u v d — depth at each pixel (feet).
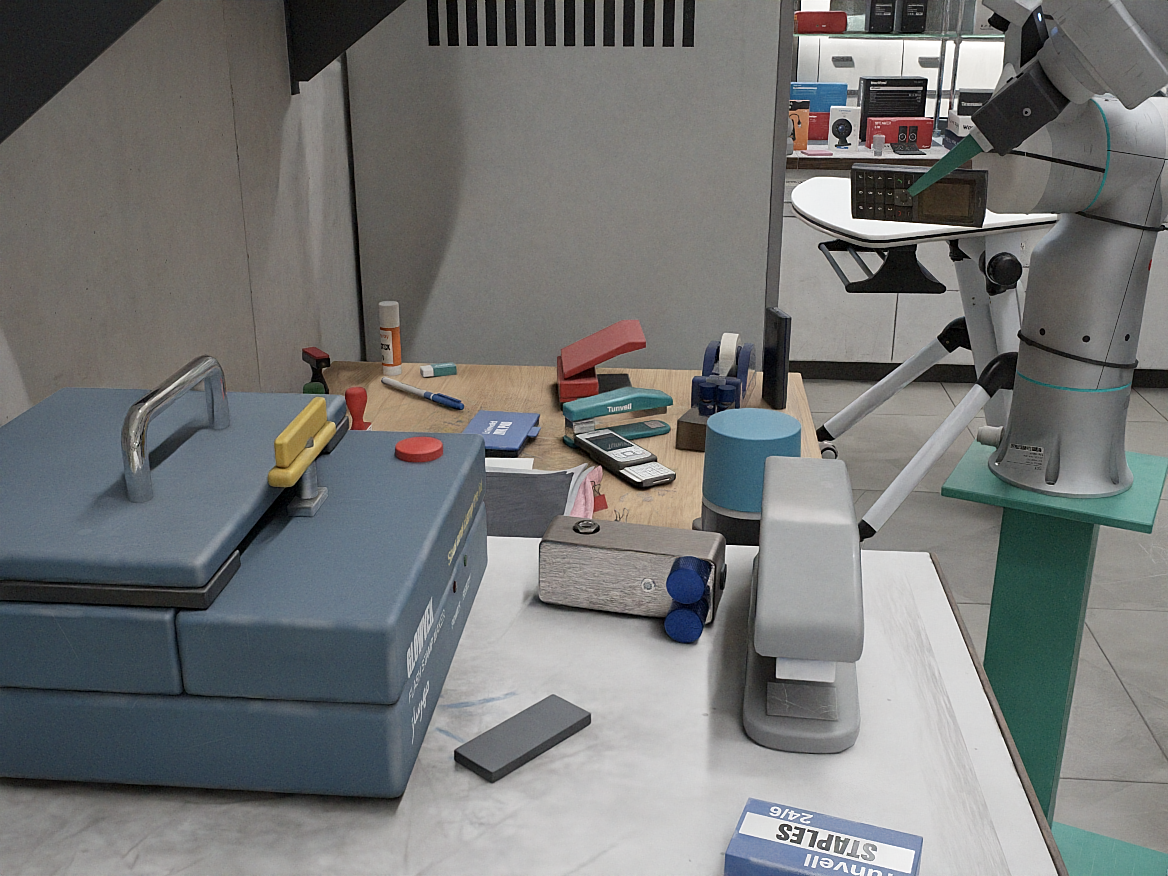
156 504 1.661
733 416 2.694
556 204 5.580
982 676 1.912
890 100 13.091
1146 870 5.792
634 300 5.705
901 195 3.420
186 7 3.793
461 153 5.537
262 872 1.492
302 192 4.972
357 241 5.810
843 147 12.467
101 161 3.279
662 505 3.858
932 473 10.605
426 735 1.763
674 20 5.260
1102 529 9.523
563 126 5.456
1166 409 12.197
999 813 1.597
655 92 5.371
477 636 2.030
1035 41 3.042
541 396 4.876
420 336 5.857
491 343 5.838
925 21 12.852
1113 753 6.752
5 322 2.843
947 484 4.617
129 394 2.106
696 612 1.985
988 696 1.860
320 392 4.367
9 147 2.837
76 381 3.181
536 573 2.247
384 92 5.472
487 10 5.312
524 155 5.516
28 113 2.515
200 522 1.606
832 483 2.040
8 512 1.636
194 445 1.873
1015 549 4.748
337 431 2.062
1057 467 4.526
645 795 1.633
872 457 10.964
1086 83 2.979
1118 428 4.506
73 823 1.579
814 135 13.360
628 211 5.563
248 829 1.567
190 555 1.513
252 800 1.623
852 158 12.036
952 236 8.121
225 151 4.143
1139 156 4.131
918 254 12.373
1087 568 4.660
